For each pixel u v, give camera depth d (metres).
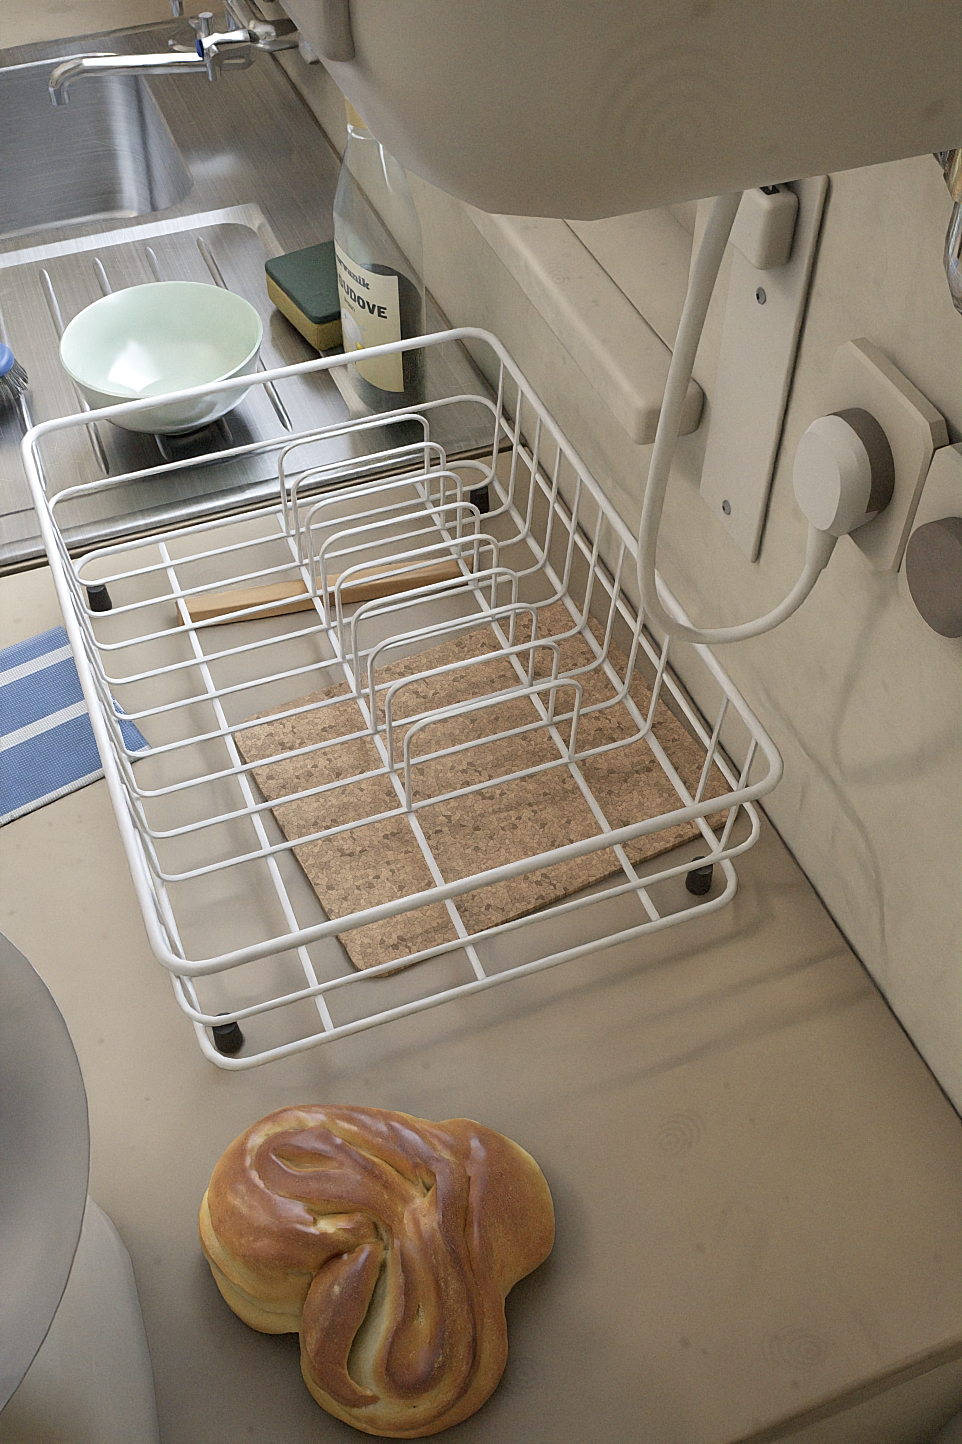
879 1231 0.634
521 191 0.208
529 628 0.880
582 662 0.861
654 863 0.768
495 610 0.757
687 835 0.775
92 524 0.944
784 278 0.608
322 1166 0.608
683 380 0.449
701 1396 0.588
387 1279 0.582
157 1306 0.614
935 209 0.505
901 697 0.623
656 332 0.752
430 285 1.139
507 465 0.991
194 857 0.772
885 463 0.547
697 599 0.807
